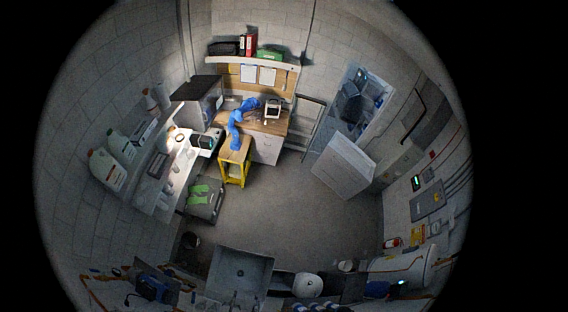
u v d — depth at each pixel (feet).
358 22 1.864
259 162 8.451
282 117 6.581
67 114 0.600
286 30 3.454
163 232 4.888
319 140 10.058
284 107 6.952
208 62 4.530
